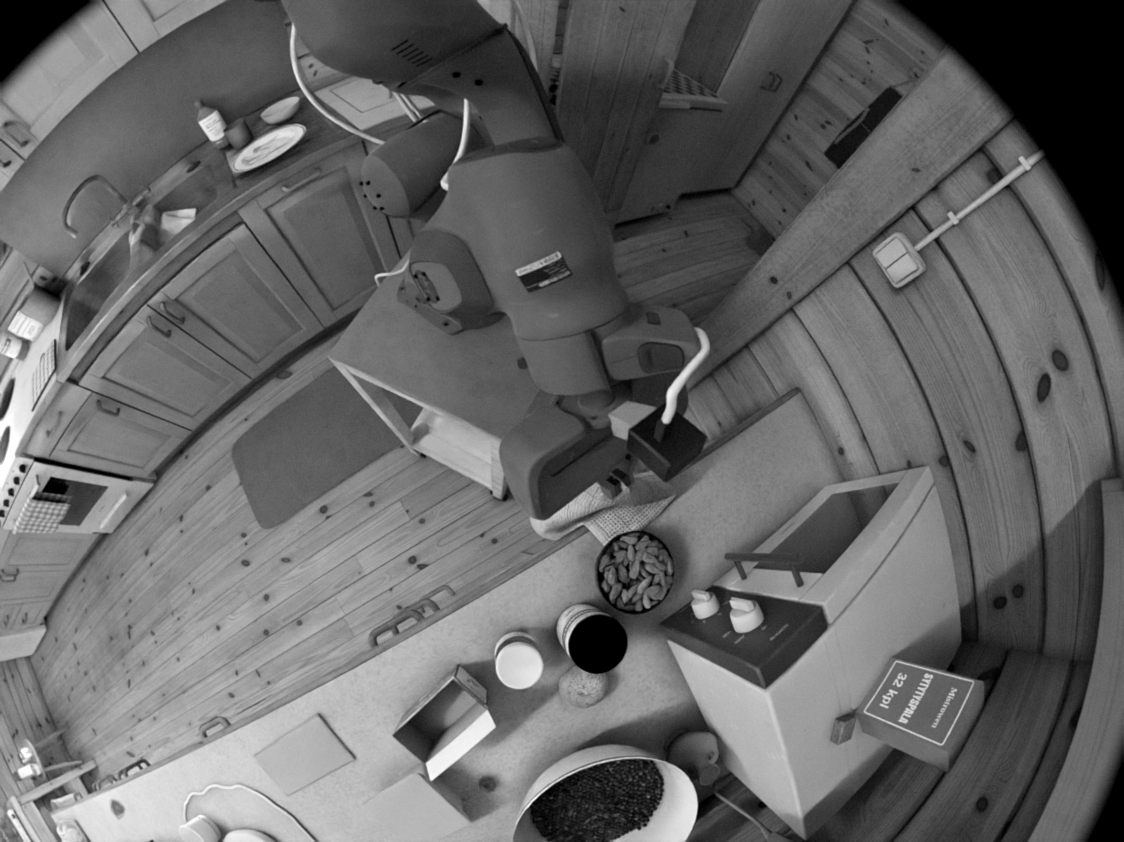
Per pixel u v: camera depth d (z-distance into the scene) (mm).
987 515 238
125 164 405
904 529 292
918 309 235
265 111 547
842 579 296
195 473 1466
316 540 1453
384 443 1460
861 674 285
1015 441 153
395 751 539
